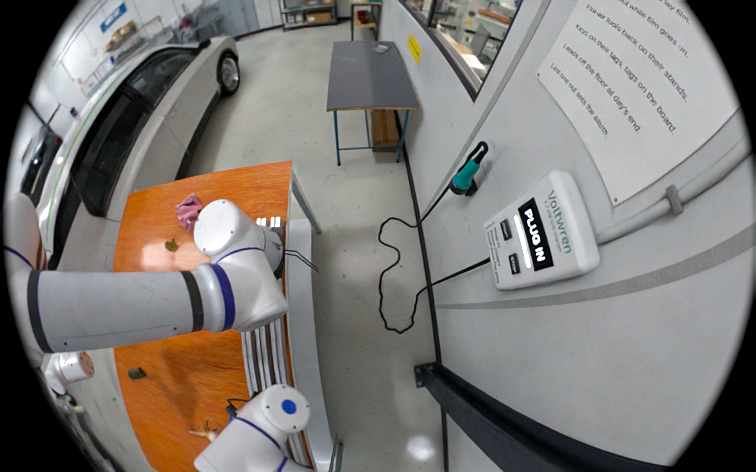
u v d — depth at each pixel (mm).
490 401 687
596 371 265
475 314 928
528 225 461
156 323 203
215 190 828
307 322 1280
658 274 162
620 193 256
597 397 229
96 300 105
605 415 177
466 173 775
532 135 507
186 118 1426
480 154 679
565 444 237
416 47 1280
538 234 427
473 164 726
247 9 2559
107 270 592
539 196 417
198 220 444
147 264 656
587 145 323
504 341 686
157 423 347
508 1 2734
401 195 1922
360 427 1206
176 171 1391
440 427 1232
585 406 252
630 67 138
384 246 1747
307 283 1370
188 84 1293
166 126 1153
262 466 148
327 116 2209
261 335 616
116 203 713
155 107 969
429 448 1145
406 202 1902
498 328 735
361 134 2141
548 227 395
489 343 790
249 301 400
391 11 1763
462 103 873
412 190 1911
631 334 201
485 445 480
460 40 3010
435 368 1412
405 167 2034
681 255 111
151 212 749
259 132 2076
